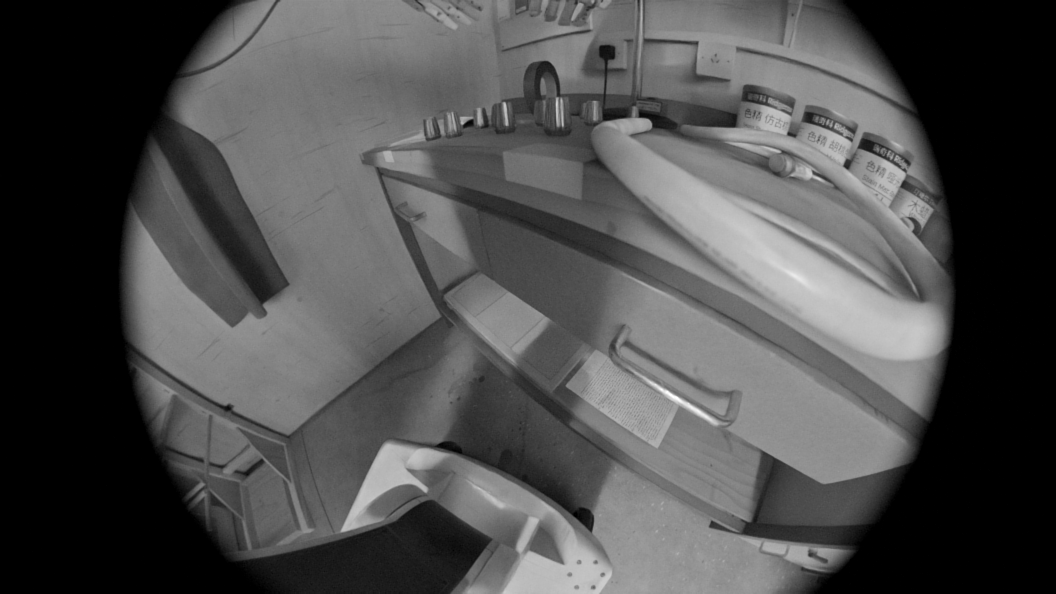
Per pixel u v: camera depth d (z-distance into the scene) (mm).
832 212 79
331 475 497
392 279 816
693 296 130
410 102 545
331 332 667
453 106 660
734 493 321
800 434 88
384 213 679
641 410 562
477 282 976
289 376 546
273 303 453
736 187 85
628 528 425
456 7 184
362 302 742
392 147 326
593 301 199
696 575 250
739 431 140
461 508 328
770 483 315
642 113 332
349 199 559
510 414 758
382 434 666
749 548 250
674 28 286
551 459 629
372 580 61
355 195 570
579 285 201
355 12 249
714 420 115
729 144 292
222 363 310
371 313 792
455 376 876
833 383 67
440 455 388
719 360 130
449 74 575
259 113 230
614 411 571
